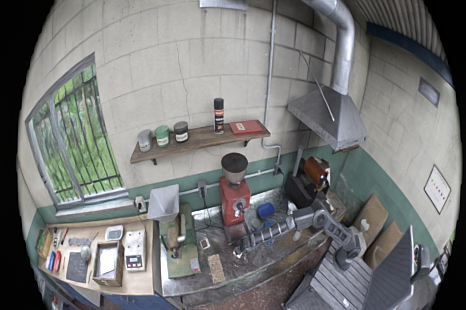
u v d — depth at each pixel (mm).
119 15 418
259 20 760
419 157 698
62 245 520
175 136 811
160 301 847
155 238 1079
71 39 255
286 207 1445
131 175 916
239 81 929
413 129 764
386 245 1036
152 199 797
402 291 245
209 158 1124
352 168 1953
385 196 1310
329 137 778
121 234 911
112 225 974
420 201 665
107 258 692
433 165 452
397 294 278
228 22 715
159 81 734
